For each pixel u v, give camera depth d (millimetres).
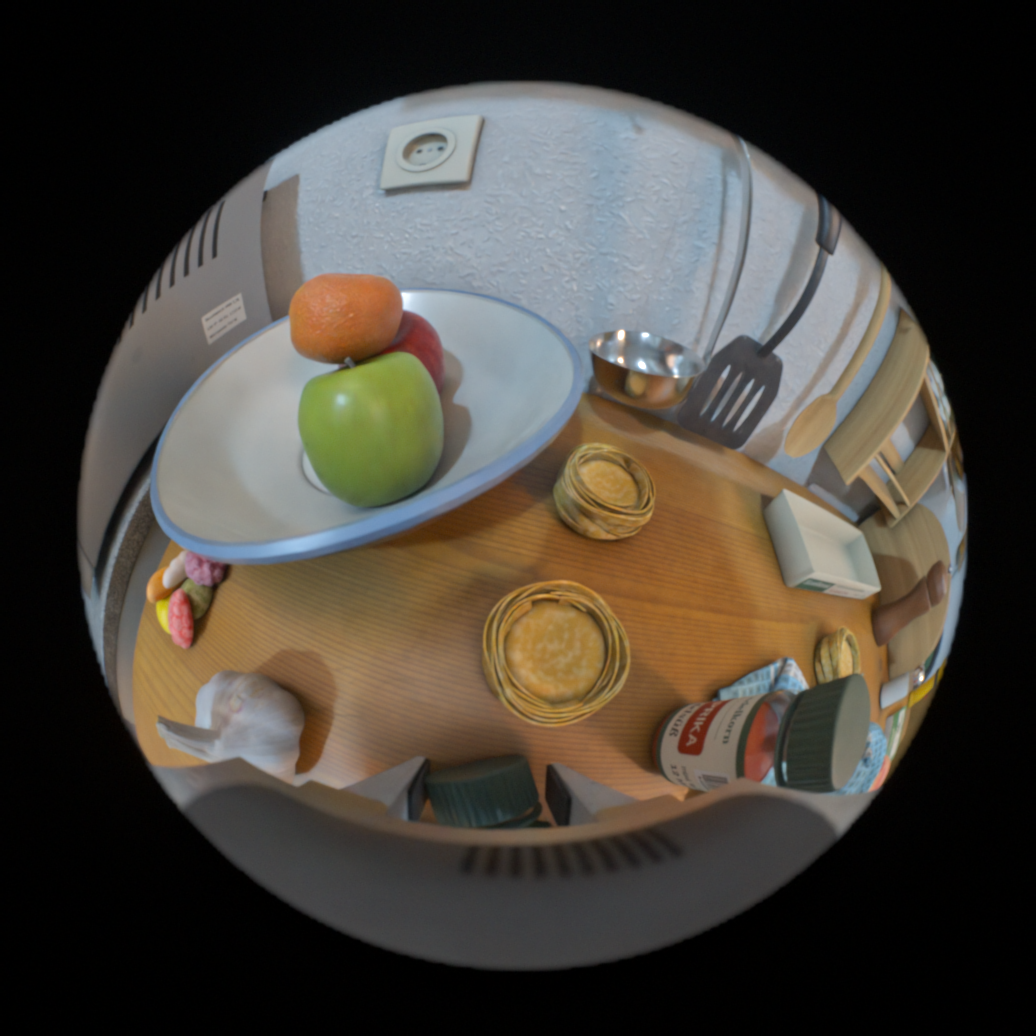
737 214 89
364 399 92
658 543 179
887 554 199
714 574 173
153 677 58
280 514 116
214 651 92
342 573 135
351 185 100
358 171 88
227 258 76
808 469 260
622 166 89
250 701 64
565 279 185
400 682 113
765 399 176
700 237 123
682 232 125
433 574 145
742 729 64
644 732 115
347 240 154
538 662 112
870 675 134
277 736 65
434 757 98
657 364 202
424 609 134
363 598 131
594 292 190
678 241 133
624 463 183
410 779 66
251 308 144
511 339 181
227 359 113
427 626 130
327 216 125
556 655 115
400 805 52
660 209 114
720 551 185
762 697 70
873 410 135
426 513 72
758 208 72
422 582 141
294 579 127
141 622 70
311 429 93
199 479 89
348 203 118
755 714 64
